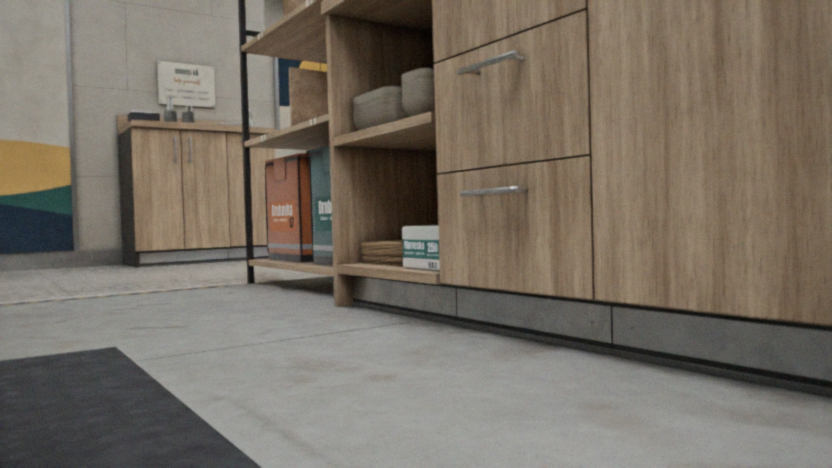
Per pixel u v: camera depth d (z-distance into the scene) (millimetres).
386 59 1945
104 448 700
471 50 1332
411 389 933
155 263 4009
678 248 949
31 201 3938
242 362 1146
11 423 796
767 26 829
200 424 786
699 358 981
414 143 1840
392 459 661
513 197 1236
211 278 2964
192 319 1687
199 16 4566
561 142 1130
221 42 4661
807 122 794
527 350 1180
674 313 1014
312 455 679
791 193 813
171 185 4016
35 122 3948
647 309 1055
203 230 4135
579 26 1086
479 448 686
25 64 3913
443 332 1392
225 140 4216
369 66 1910
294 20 2243
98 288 2624
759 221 848
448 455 668
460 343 1265
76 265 4107
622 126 1023
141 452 685
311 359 1156
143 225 3920
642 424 747
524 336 1291
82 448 701
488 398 875
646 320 1056
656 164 975
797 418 748
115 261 4244
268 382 997
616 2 1022
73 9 4093
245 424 790
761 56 837
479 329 1406
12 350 1314
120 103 4263
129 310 1903
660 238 974
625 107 1017
